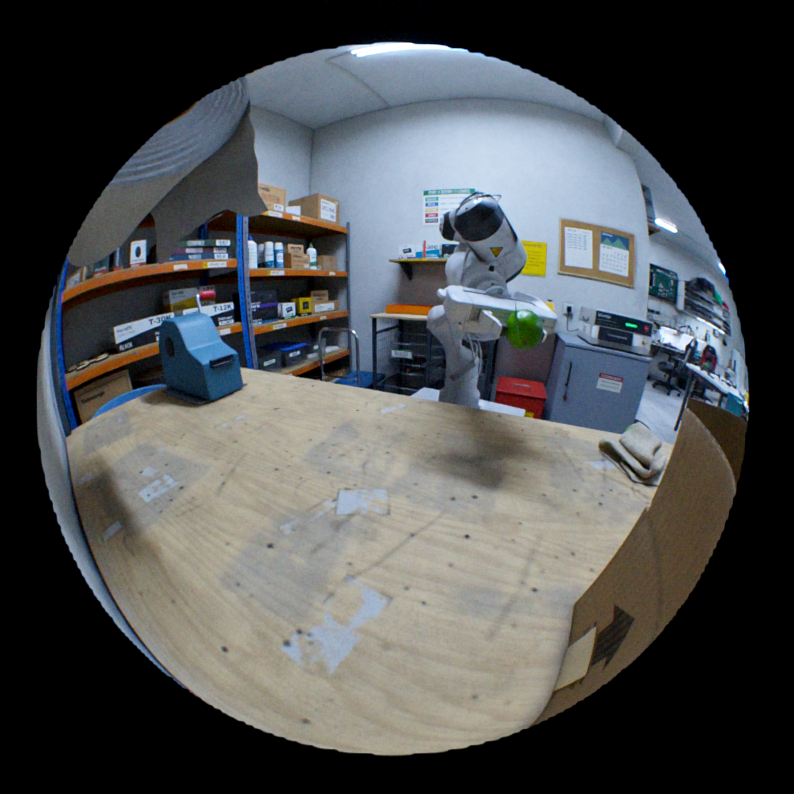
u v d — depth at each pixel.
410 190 1.878
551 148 1.284
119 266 0.742
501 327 0.358
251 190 0.233
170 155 0.127
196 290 1.324
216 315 1.319
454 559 0.254
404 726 0.095
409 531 0.291
